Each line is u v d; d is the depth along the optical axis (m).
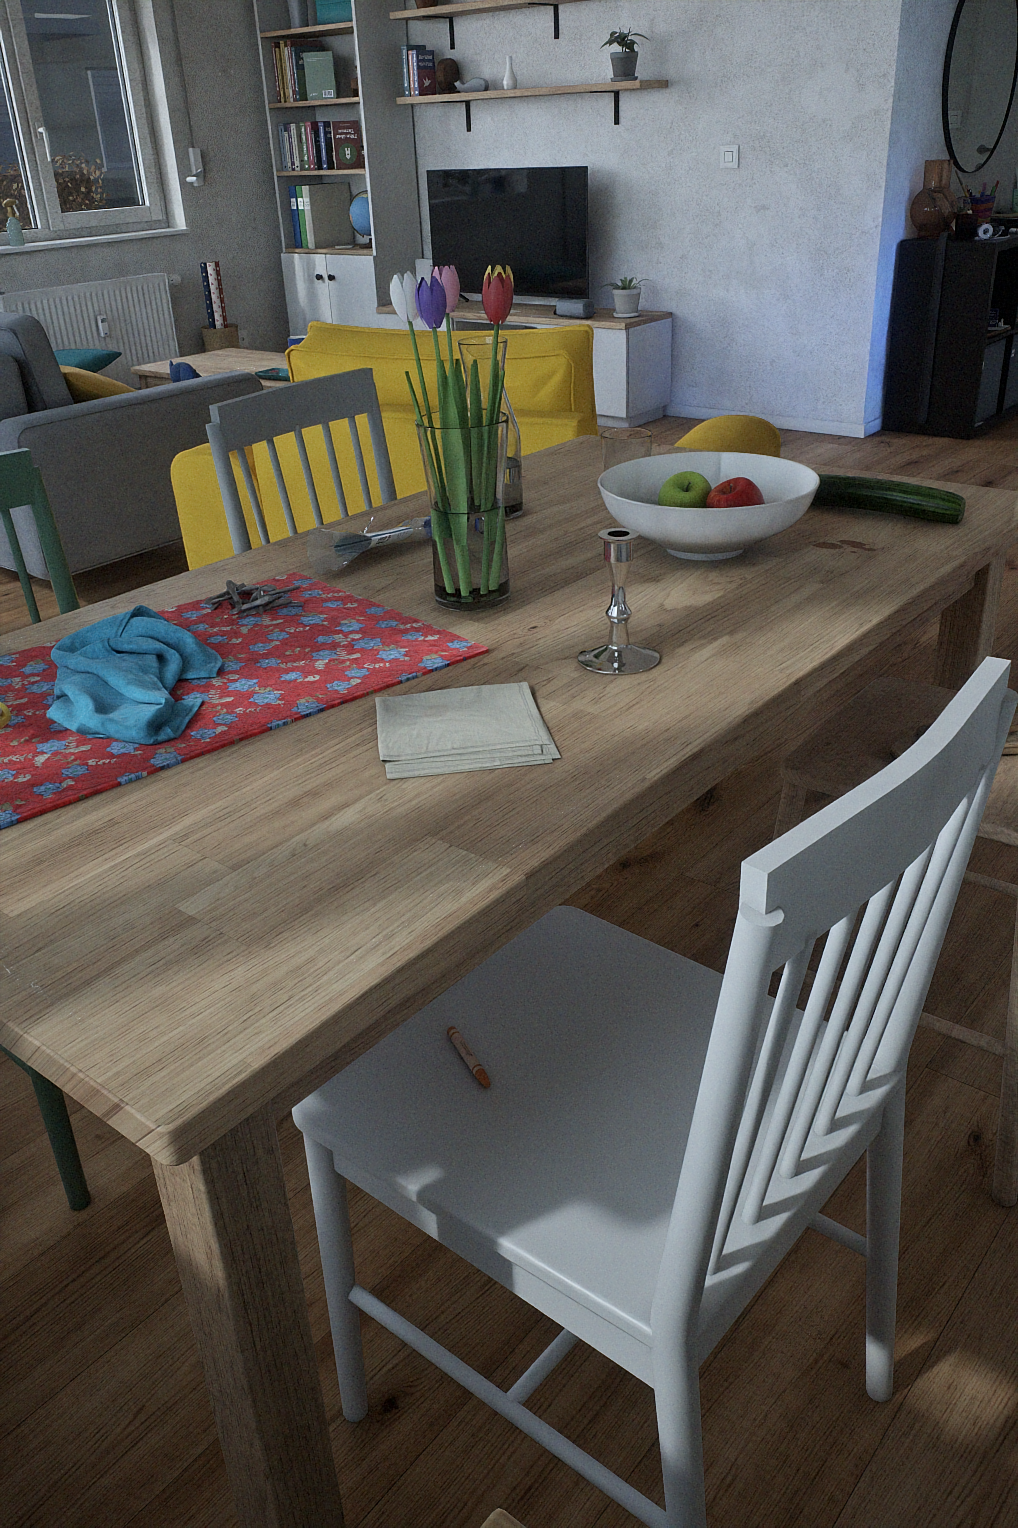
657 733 1.158
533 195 5.603
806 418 5.383
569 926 1.375
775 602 1.454
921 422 5.226
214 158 6.182
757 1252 0.972
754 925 0.693
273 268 6.638
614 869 2.312
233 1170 0.838
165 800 1.084
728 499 1.573
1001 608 3.413
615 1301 0.936
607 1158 1.065
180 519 2.997
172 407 3.664
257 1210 0.870
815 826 0.730
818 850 0.721
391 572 1.616
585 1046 1.195
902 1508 1.235
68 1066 0.778
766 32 4.865
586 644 1.363
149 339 6.029
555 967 1.309
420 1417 1.345
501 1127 1.104
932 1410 1.326
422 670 1.308
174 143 5.989
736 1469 1.278
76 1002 0.833
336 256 6.279
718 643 1.349
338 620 1.453
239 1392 0.933
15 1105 1.813
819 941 2.083
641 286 5.654
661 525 1.514
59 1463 1.317
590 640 1.373
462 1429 1.331
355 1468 1.297
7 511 1.756
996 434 5.198
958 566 1.546
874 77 4.677
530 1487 1.271
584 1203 1.022
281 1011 0.815
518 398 2.628
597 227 5.680
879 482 1.727
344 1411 1.343
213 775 1.122
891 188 4.857
